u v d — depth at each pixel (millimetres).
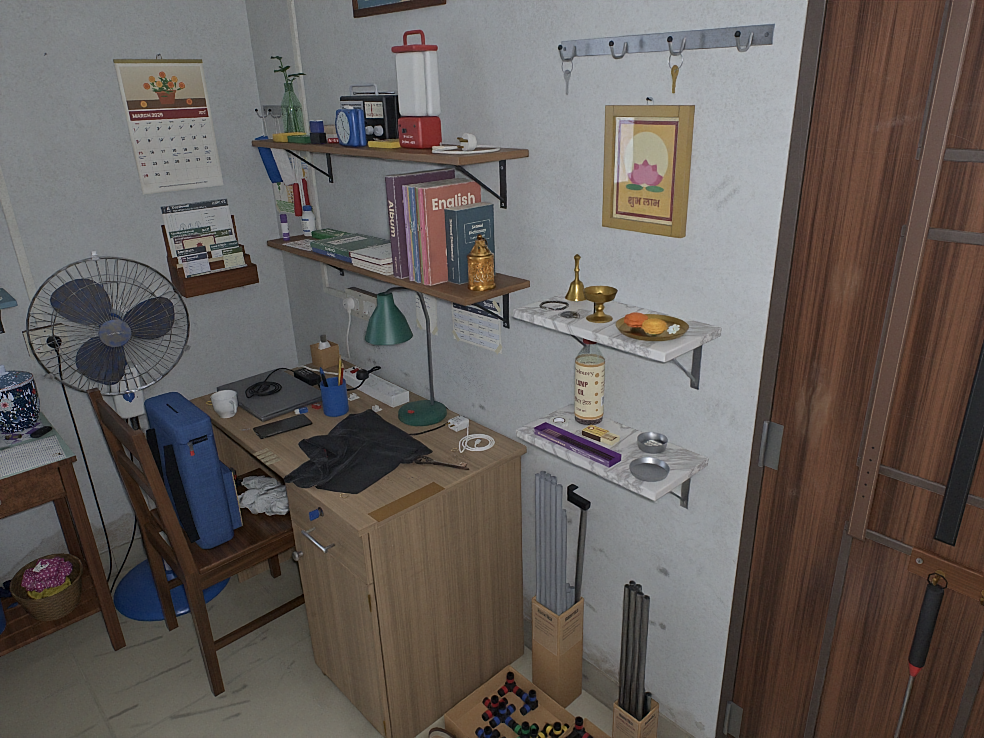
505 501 1942
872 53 1070
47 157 2146
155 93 2297
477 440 1951
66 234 2234
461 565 1883
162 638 2315
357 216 2275
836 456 1295
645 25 1335
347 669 1931
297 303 2781
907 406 1177
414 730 1928
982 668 1202
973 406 1083
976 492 1135
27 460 1990
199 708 2048
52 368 2306
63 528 2403
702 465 1494
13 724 2013
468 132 1779
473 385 2066
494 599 2025
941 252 1077
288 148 2039
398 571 1722
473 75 1709
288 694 2086
